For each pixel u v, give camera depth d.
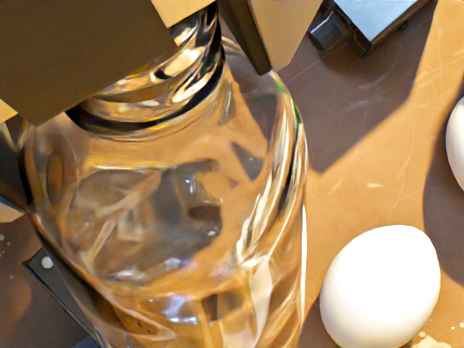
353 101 0.458
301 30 0.089
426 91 0.452
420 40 0.459
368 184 0.447
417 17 0.462
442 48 0.456
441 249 0.433
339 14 0.439
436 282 0.386
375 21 0.390
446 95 0.450
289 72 0.468
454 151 0.404
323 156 0.455
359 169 0.450
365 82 0.459
